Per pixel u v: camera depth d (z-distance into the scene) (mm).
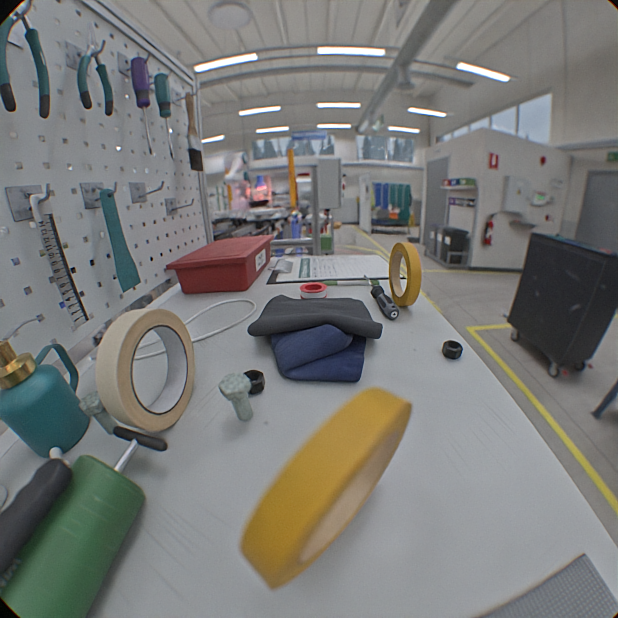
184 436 174
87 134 210
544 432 859
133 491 99
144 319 156
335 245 5295
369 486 119
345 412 77
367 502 126
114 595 57
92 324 267
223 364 269
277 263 663
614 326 1620
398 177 8383
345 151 7973
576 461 658
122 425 174
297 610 69
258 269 561
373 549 97
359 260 655
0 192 115
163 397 194
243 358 280
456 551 87
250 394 225
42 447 115
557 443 778
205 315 390
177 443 166
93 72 178
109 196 258
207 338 322
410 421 186
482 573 71
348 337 262
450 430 170
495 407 182
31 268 167
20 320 154
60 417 132
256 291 480
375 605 69
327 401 216
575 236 2645
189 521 110
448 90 5360
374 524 112
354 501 115
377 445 73
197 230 612
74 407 152
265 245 585
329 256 706
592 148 1861
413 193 8659
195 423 188
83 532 61
